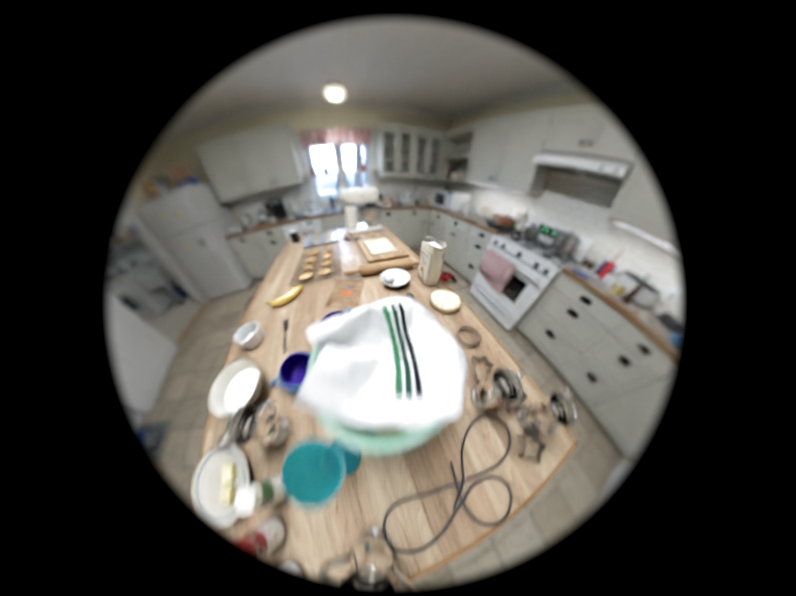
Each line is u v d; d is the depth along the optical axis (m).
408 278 0.616
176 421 0.629
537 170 0.980
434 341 0.212
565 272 0.880
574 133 0.558
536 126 0.770
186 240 1.173
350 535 0.125
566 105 0.566
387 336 0.230
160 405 0.657
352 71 0.792
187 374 0.952
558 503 0.407
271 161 1.390
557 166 0.778
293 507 0.144
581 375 0.834
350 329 0.223
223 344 1.285
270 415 0.219
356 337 0.237
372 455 0.228
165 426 0.560
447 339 0.212
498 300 1.528
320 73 0.750
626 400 0.489
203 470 0.135
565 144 0.657
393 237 1.077
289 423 0.252
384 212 2.261
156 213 0.800
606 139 0.402
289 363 0.330
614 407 0.561
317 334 0.201
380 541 0.105
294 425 0.254
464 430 0.258
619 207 0.514
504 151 1.162
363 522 0.142
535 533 0.325
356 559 0.078
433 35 0.402
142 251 1.193
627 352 0.519
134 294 1.070
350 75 0.847
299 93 0.985
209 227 1.283
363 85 1.034
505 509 0.140
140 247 1.142
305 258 0.834
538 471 0.174
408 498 0.171
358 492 0.178
